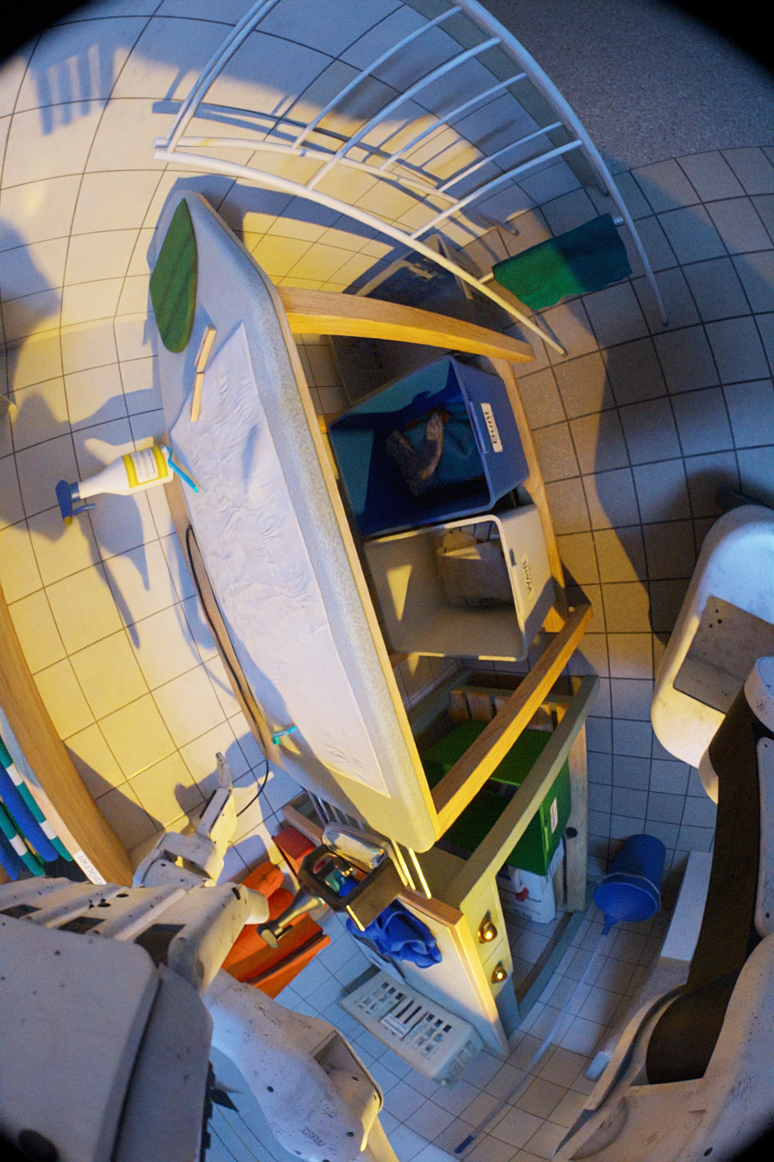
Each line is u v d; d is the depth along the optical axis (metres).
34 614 0.604
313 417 0.398
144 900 0.067
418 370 0.787
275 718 0.693
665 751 1.009
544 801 0.940
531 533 0.939
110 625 0.728
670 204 0.456
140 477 0.671
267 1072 0.179
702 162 0.311
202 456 0.539
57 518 0.642
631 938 1.084
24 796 0.369
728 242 0.405
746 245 0.373
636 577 0.945
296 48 0.172
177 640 0.838
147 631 0.789
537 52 0.328
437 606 1.314
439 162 0.513
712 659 0.669
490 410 0.827
